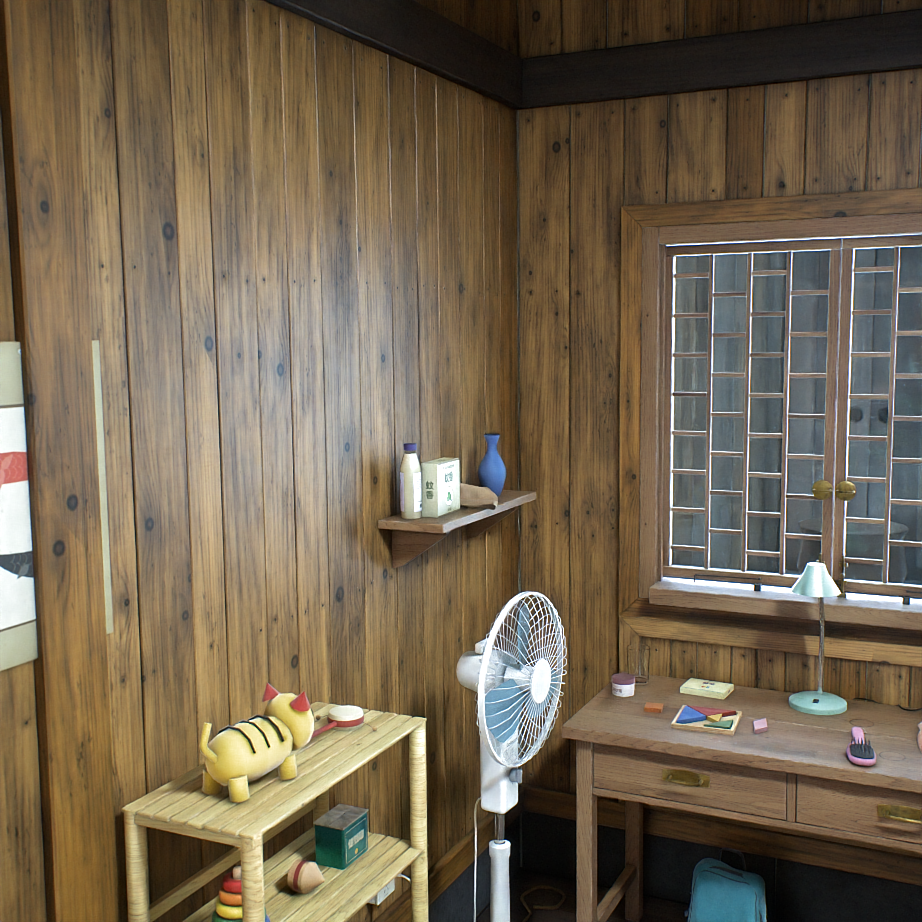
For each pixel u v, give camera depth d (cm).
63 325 182.9
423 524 275.9
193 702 220.1
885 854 324.6
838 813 272.1
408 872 304.6
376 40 265.4
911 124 302.6
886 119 305.0
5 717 178.6
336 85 256.6
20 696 181.1
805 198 313.6
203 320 217.8
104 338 194.4
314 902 220.9
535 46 343.7
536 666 263.3
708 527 340.7
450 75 301.0
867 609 312.4
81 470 187.7
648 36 329.1
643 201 335.1
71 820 189.3
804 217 314.3
